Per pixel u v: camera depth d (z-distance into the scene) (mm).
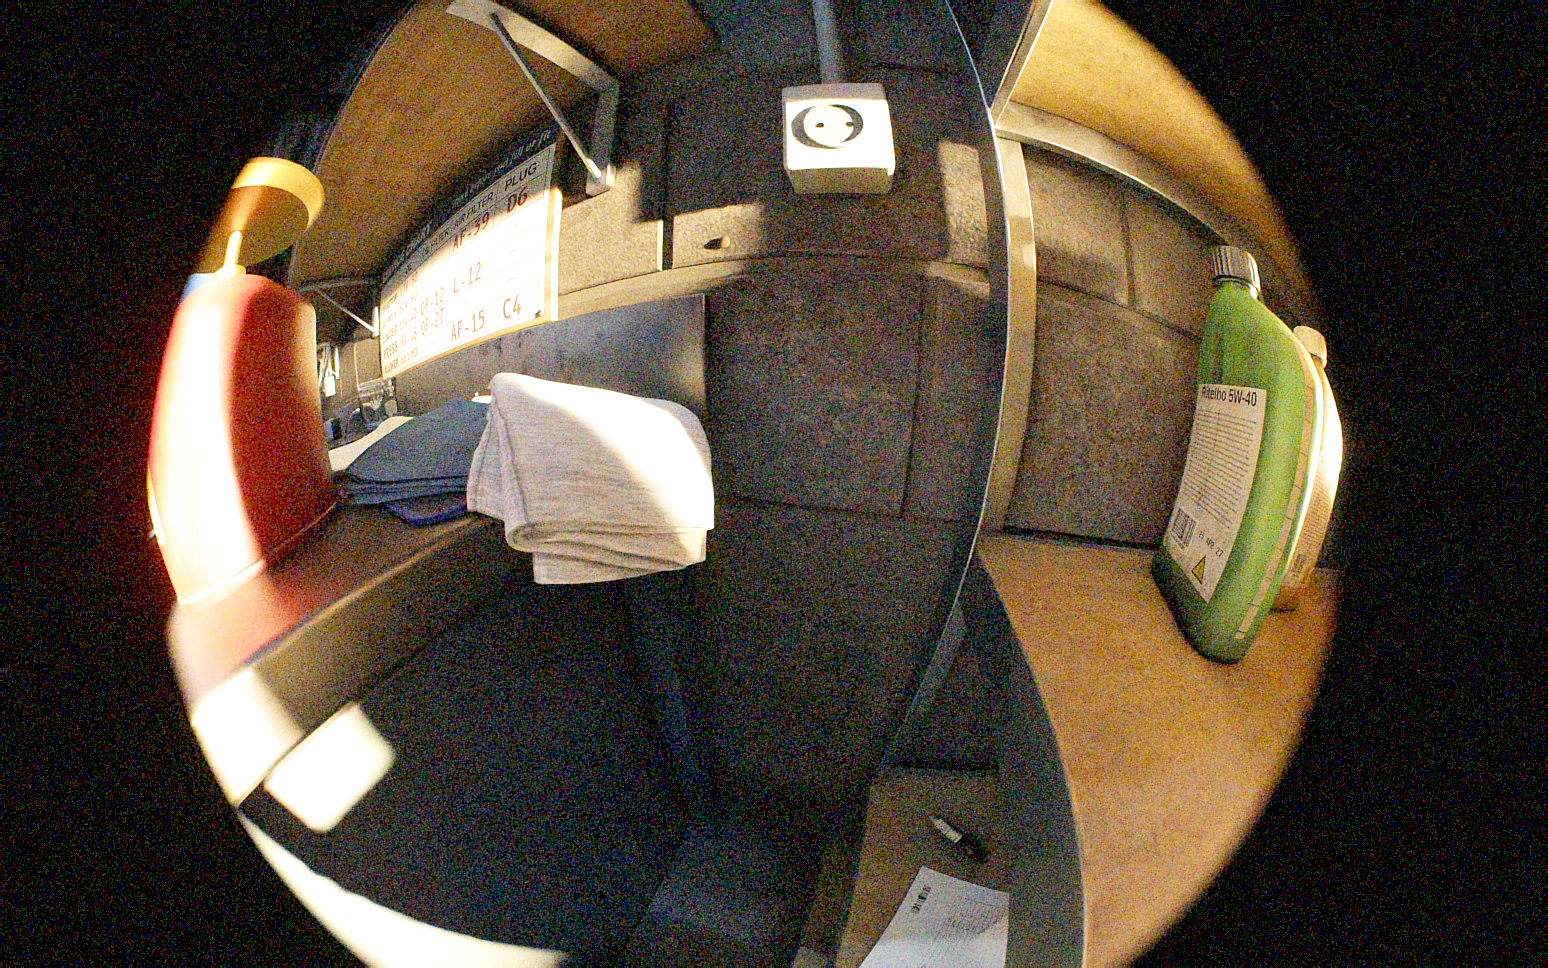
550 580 111
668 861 442
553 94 164
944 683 304
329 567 55
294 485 58
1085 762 57
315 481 73
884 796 301
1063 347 177
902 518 269
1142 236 107
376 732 85
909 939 127
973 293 189
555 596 233
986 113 95
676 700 331
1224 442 67
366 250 278
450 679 141
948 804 271
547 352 288
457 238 288
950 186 162
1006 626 135
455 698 142
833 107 130
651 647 308
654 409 202
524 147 219
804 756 418
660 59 150
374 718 86
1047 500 217
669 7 83
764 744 432
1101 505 199
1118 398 169
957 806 265
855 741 375
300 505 62
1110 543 208
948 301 198
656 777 401
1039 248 156
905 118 147
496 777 158
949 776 309
